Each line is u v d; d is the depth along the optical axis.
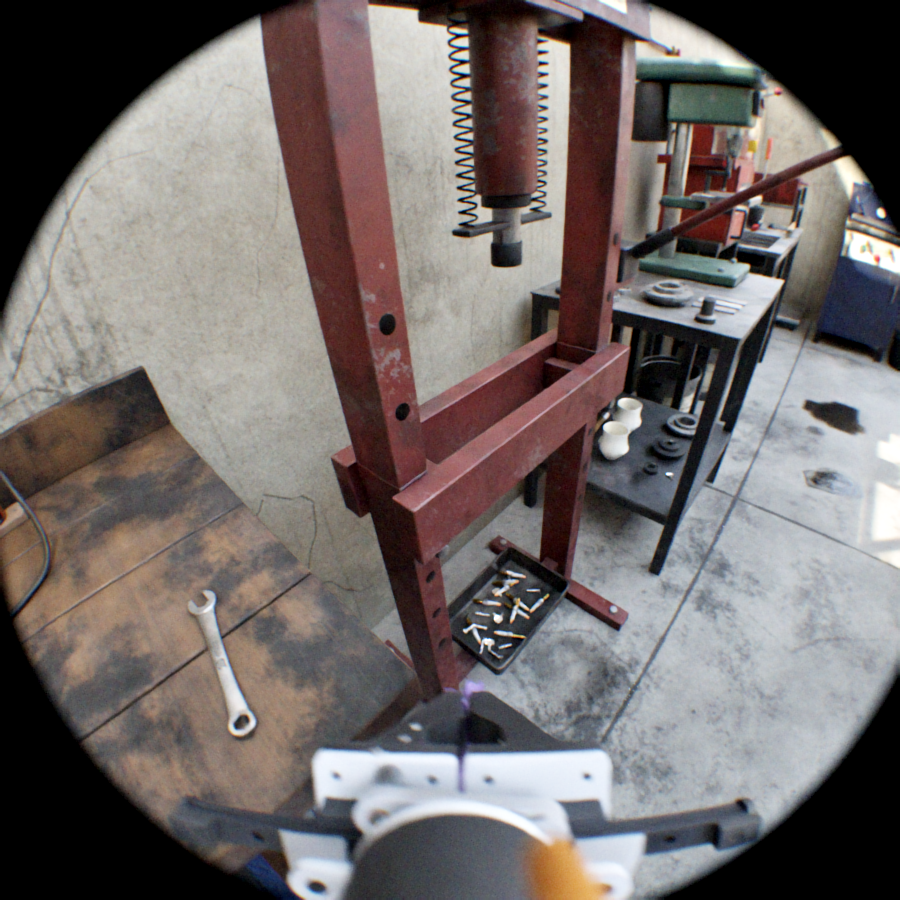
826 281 2.821
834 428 1.888
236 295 0.617
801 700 0.958
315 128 0.303
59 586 0.349
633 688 1.044
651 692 1.031
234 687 0.274
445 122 0.764
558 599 1.052
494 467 0.586
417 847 0.079
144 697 0.270
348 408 0.499
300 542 0.899
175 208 0.507
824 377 2.295
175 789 0.221
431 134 0.754
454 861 0.074
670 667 1.079
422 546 0.523
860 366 2.401
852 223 2.172
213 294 0.591
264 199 0.590
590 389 0.739
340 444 0.882
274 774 0.234
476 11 0.369
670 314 0.948
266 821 0.109
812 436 1.847
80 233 0.433
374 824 0.098
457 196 0.862
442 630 0.751
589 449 0.975
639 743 0.936
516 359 0.791
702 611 1.203
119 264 0.483
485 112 0.441
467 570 1.380
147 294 0.524
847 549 1.321
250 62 0.486
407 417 0.477
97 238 0.451
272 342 0.690
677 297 0.960
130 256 0.490
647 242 0.717
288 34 0.268
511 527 1.520
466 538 1.451
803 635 1.101
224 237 0.570
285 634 0.313
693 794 0.830
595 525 1.505
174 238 0.522
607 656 1.121
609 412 1.597
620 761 0.908
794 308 2.996
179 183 0.497
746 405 2.086
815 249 2.770
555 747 0.122
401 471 0.504
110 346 0.512
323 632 0.313
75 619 0.321
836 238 2.631
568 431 0.735
